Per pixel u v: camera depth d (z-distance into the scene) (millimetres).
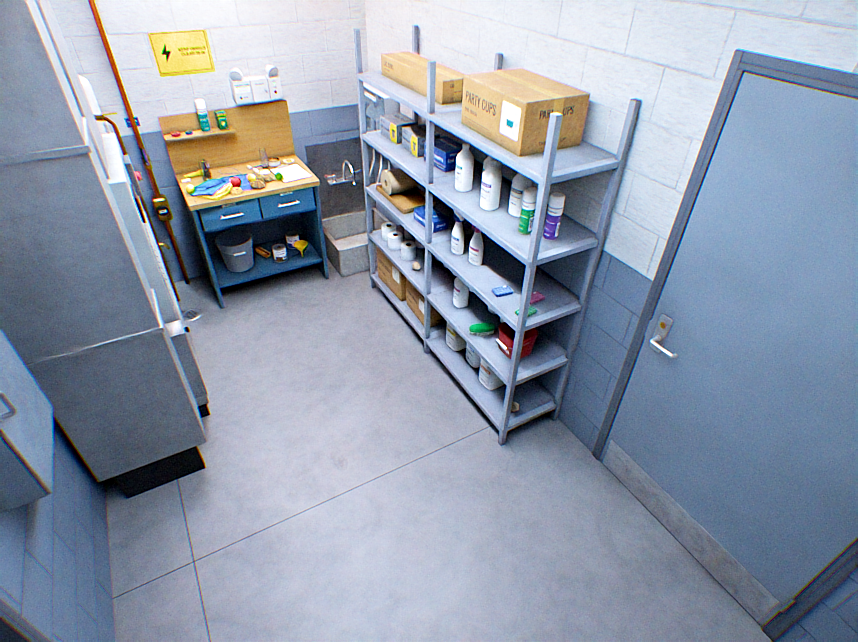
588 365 2779
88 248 1913
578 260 2600
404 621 2263
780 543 2044
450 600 2335
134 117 3491
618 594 2368
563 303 2622
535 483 2822
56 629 1698
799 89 1521
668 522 2579
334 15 3750
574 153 2194
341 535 2569
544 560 2486
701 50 1748
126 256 1997
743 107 1674
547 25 2316
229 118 3772
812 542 1921
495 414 3024
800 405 1804
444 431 3095
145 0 3178
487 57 2752
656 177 2052
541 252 2280
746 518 2153
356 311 4009
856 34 1377
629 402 2568
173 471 2760
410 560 2476
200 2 3318
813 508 1877
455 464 2911
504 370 2773
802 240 1637
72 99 1807
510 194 2516
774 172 1650
